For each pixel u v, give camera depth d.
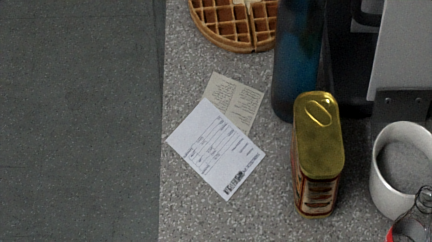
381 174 0.963
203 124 1.037
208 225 0.961
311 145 0.924
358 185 0.992
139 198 2.052
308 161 0.912
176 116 1.044
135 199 2.050
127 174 2.089
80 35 2.338
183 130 1.032
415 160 0.972
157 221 2.017
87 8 2.394
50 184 2.069
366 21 0.981
